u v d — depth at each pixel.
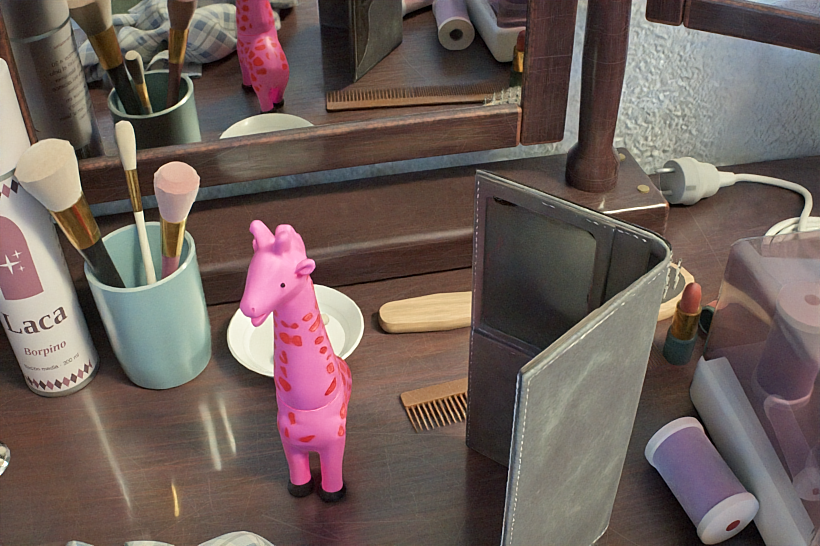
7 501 0.460
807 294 0.420
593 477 0.382
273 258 0.360
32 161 0.420
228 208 0.621
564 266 0.374
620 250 0.351
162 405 0.520
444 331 0.568
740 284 0.599
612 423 0.365
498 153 0.695
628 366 0.346
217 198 0.633
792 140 0.749
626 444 0.395
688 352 0.531
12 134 0.422
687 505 0.434
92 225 0.460
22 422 0.508
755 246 0.633
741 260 0.620
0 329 0.561
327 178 0.677
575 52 0.650
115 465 0.483
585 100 0.593
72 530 0.447
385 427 0.505
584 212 0.353
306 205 0.622
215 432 0.503
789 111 0.727
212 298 0.584
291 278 0.366
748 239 0.640
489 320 0.422
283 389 0.420
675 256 0.625
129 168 0.502
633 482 0.469
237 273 0.576
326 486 0.460
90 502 0.462
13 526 0.447
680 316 0.517
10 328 0.489
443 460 0.485
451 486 0.471
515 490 0.321
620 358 0.335
